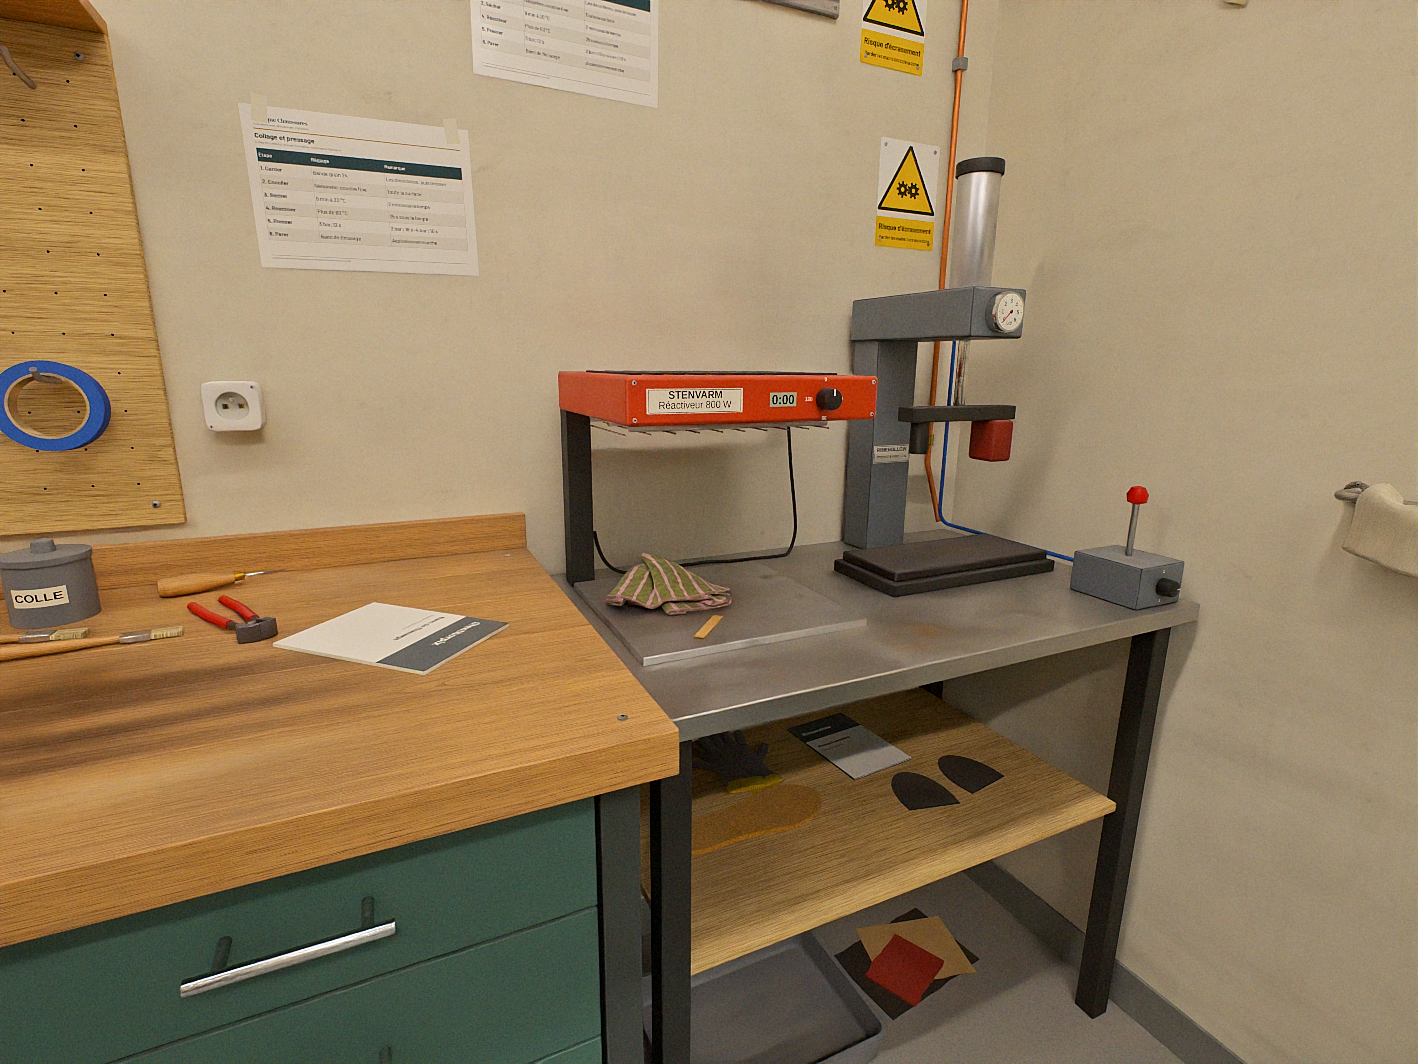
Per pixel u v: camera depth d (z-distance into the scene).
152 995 0.528
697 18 1.175
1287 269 1.016
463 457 1.162
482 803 0.553
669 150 1.201
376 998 0.605
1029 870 1.541
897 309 1.274
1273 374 1.043
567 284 1.175
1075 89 1.286
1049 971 1.441
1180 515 1.183
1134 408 1.238
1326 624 1.011
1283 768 1.077
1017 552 1.290
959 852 1.119
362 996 0.599
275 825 0.491
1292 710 1.059
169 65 0.907
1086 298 1.302
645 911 1.509
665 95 1.179
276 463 1.051
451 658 0.757
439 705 0.657
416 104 1.031
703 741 1.408
